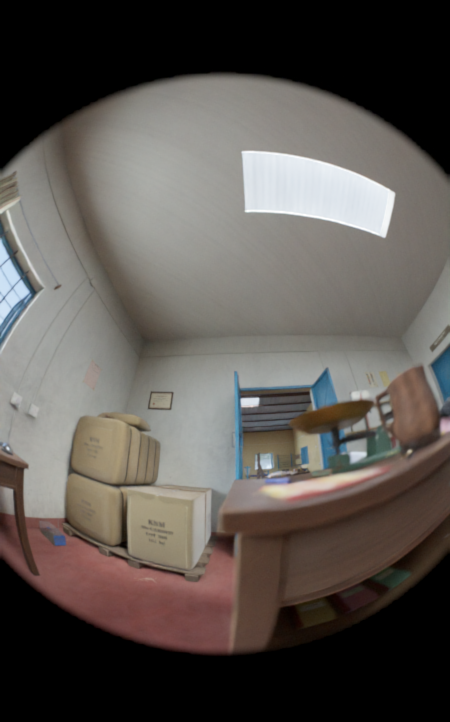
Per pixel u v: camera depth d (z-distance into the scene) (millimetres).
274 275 2066
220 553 1095
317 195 1204
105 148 538
